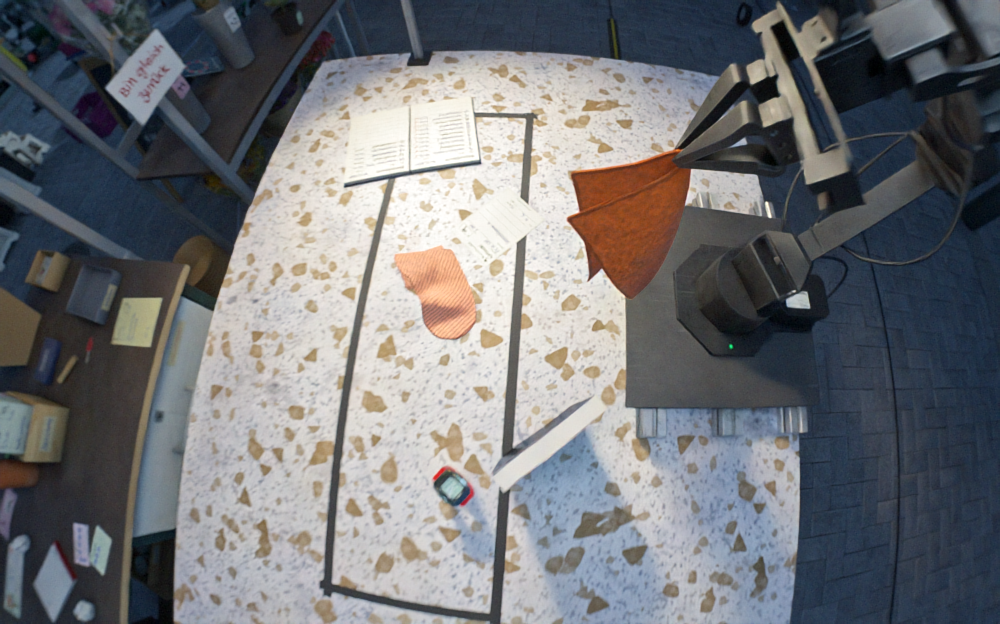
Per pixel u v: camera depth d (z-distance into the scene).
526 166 0.751
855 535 1.111
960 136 0.201
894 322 1.447
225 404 0.583
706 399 0.542
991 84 0.100
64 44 2.434
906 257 1.586
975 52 0.090
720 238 0.641
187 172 0.796
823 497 1.187
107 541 0.408
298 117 0.829
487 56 0.889
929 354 1.377
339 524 0.518
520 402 0.591
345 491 0.538
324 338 0.628
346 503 0.531
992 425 1.206
